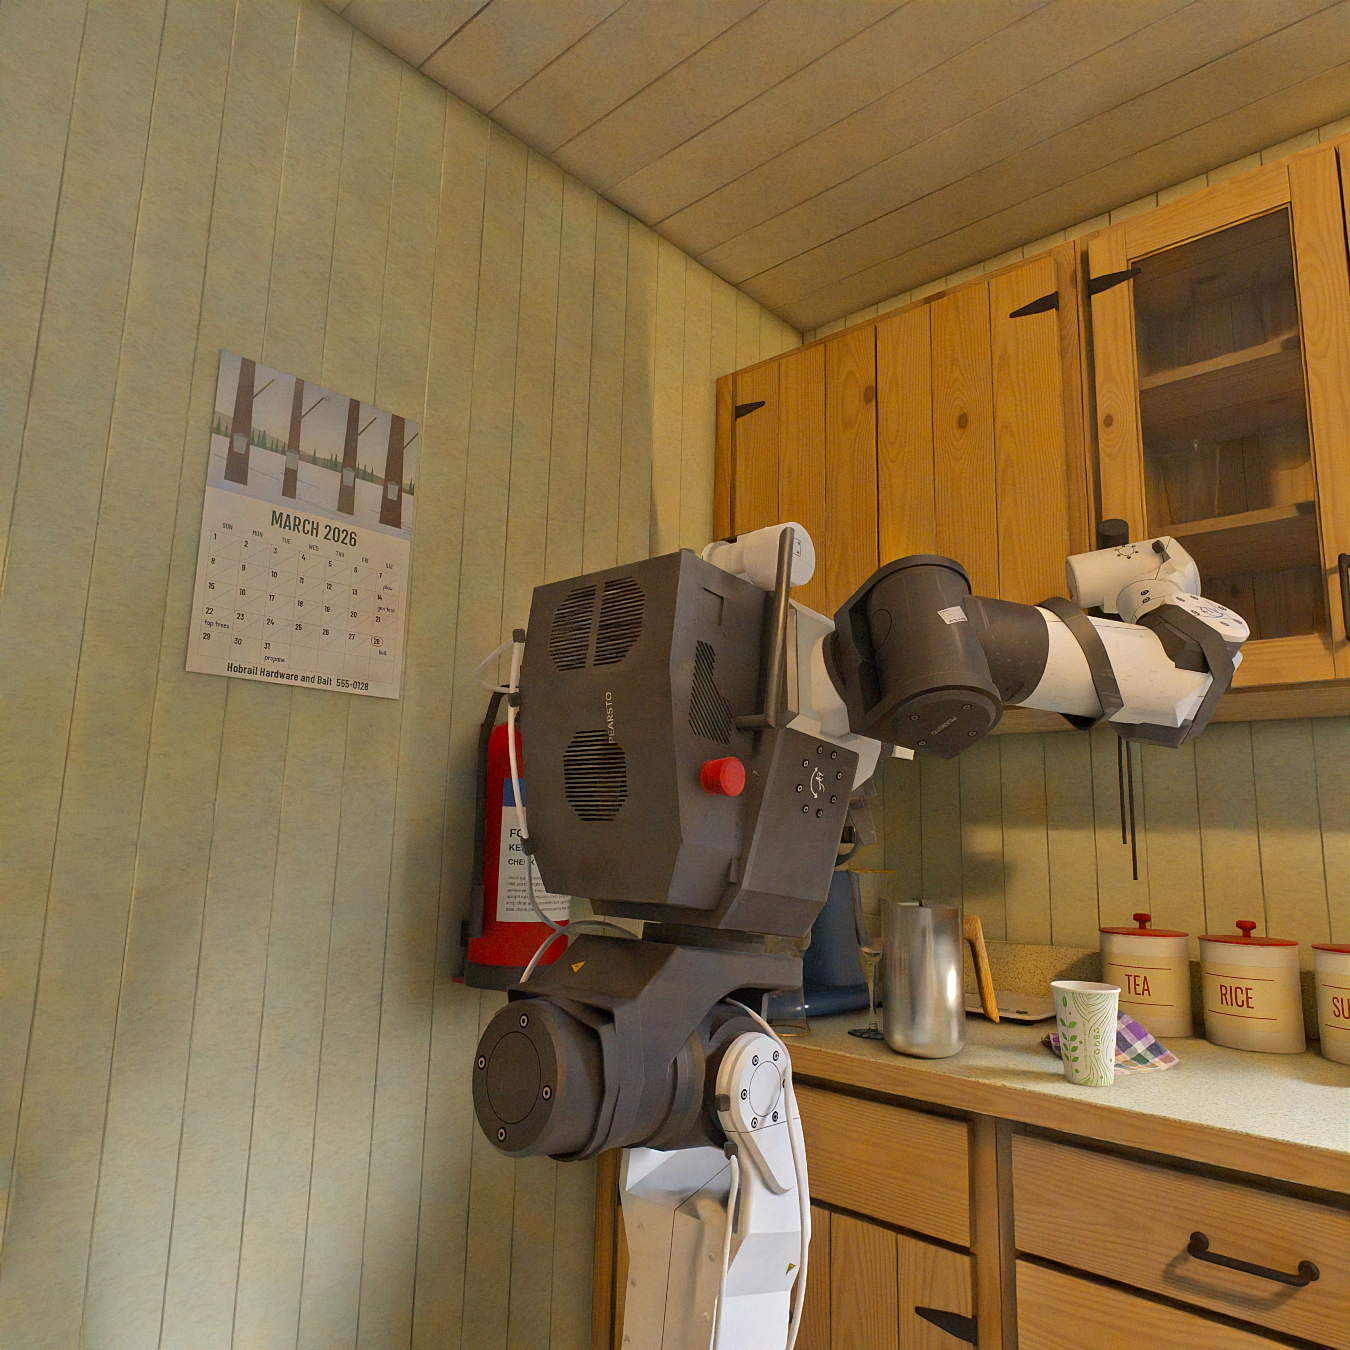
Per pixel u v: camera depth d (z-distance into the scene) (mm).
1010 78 1537
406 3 1425
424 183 1539
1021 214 1868
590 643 848
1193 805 1610
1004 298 1600
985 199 1828
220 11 1313
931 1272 1180
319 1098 1268
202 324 1253
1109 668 824
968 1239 1155
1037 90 1560
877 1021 1502
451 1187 1399
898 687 769
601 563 1749
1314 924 1474
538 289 1700
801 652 848
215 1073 1175
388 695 1398
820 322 2277
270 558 1287
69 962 1073
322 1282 1247
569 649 866
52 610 1094
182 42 1269
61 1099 1055
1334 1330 912
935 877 1902
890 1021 1273
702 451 2000
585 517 1730
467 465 1549
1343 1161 905
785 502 1854
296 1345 1217
